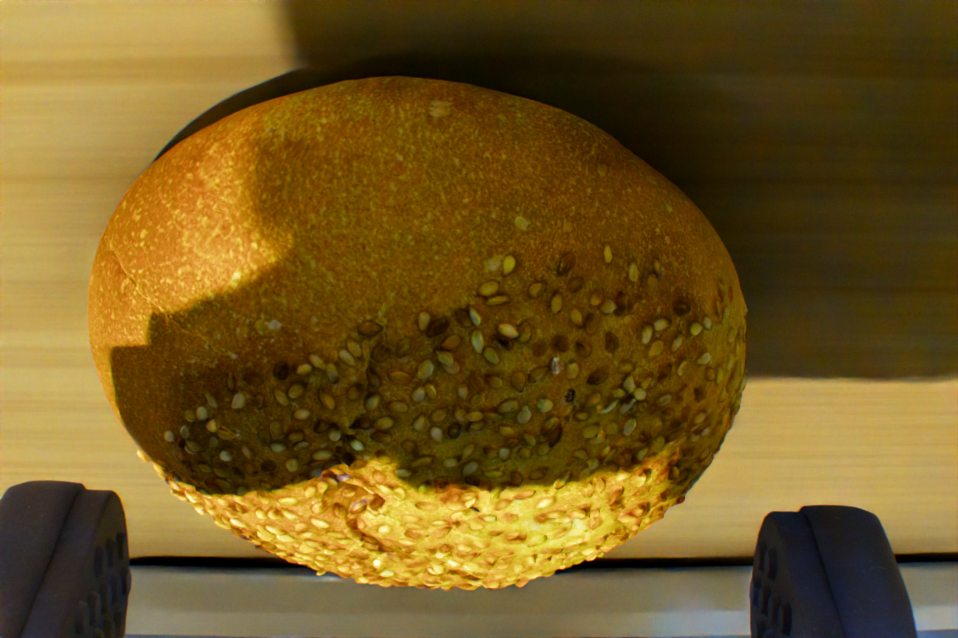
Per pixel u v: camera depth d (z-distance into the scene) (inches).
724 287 6.58
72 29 6.13
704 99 6.53
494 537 6.73
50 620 5.09
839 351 8.20
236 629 9.78
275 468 6.33
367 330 5.91
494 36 6.21
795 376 8.40
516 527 6.65
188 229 6.07
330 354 5.98
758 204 7.14
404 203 5.85
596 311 6.08
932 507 9.77
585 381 6.14
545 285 5.94
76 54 6.25
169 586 10.10
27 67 6.31
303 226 5.89
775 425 8.85
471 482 6.31
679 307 6.32
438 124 5.92
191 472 6.66
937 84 6.44
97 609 5.46
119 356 6.51
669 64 6.35
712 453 7.11
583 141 6.12
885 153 6.82
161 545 10.11
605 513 6.76
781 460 9.20
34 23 6.09
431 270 5.86
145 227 6.22
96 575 5.54
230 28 6.15
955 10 6.07
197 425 6.38
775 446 9.06
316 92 6.08
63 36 6.16
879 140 6.75
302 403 6.11
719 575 10.23
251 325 6.03
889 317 7.93
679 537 10.06
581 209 6.03
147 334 6.31
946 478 9.44
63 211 7.13
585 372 6.13
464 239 5.87
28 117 6.57
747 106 6.57
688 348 6.42
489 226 5.88
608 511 6.75
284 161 5.93
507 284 5.92
